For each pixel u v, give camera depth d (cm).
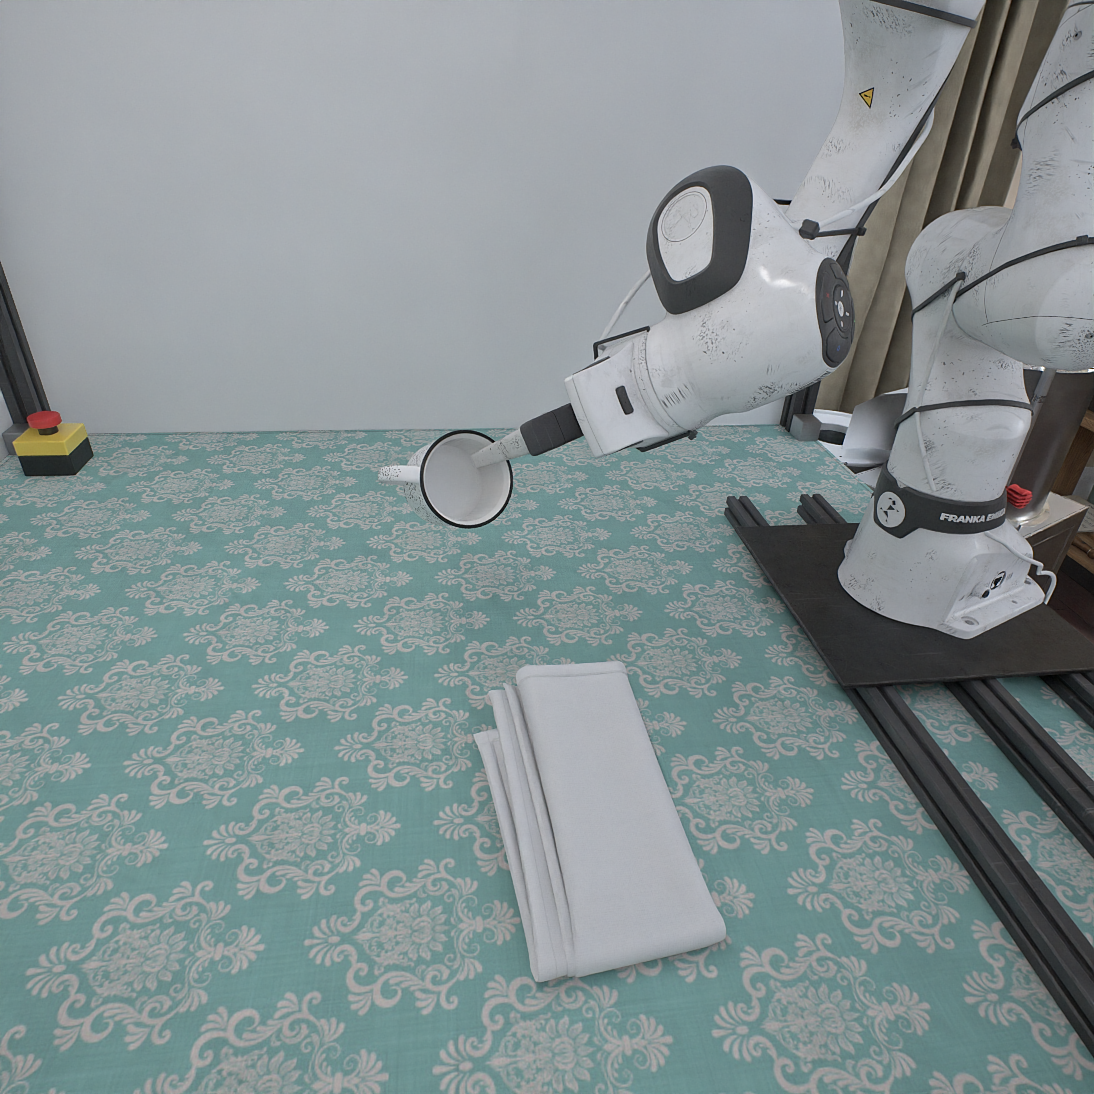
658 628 80.0
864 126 55.5
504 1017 45.7
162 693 68.5
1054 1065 44.6
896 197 184.5
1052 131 56.1
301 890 52.3
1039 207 56.5
